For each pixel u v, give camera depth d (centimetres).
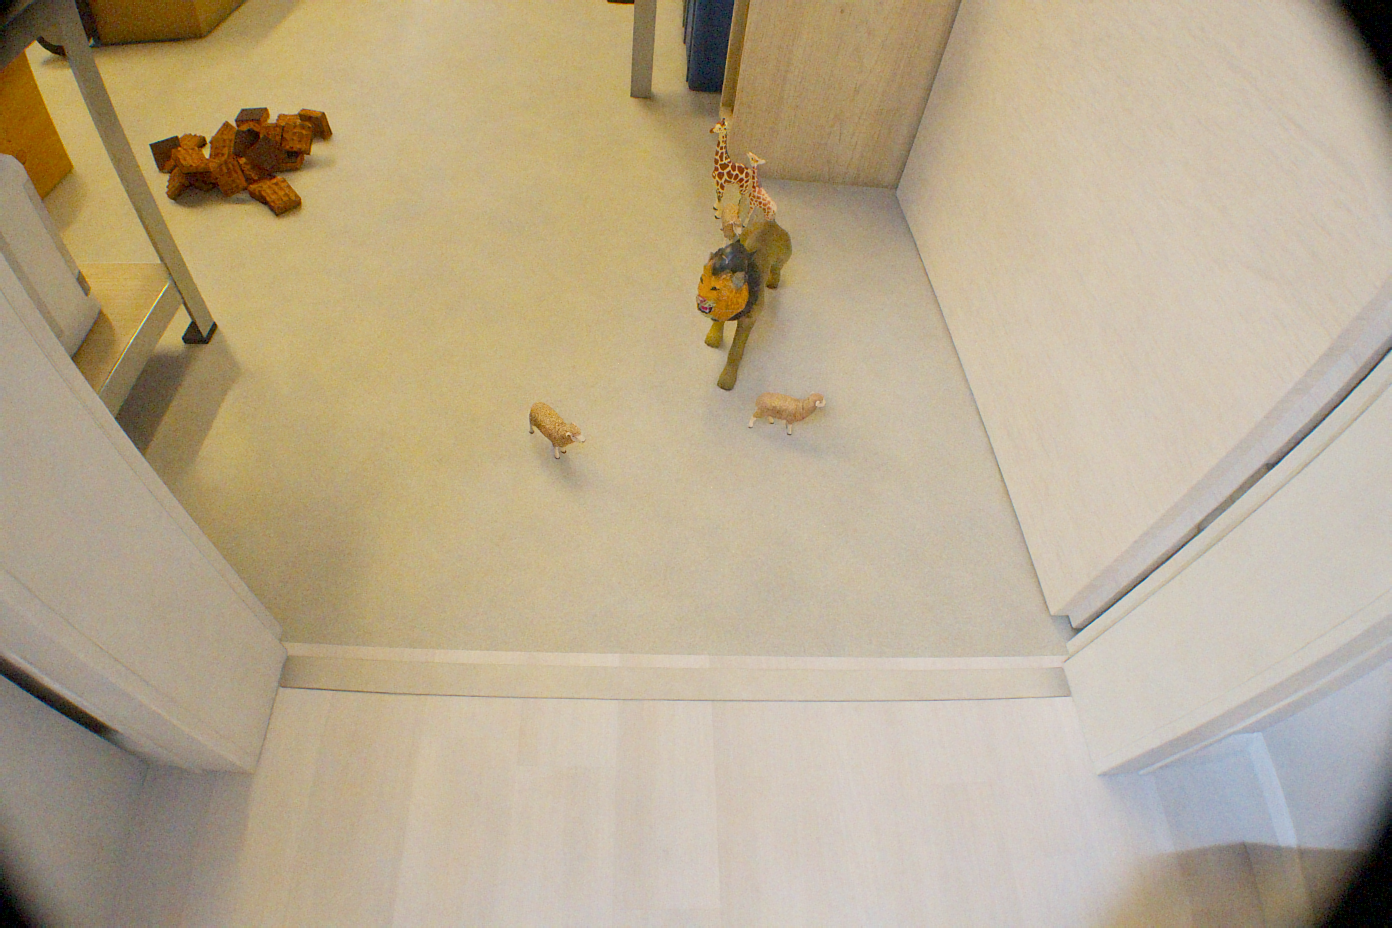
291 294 101.7
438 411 90.5
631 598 76.9
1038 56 83.2
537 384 94.9
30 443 35.0
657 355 100.4
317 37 157.8
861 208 129.0
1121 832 65.2
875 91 118.9
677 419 93.3
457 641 72.1
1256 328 51.7
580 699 69.6
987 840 64.3
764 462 90.2
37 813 45.1
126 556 44.0
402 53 154.1
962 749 69.7
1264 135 49.9
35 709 46.3
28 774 44.8
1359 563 41.7
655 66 158.7
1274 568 49.3
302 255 107.4
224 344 94.5
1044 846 64.2
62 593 37.8
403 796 62.4
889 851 63.2
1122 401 68.4
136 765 58.8
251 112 130.1
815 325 107.5
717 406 95.4
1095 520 72.1
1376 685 53.1
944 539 85.4
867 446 93.4
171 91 138.7
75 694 44.6
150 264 86.0
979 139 99.2
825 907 59.9
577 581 77.5
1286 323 48.7
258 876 56.7
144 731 51.8
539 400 93.2
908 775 67.7
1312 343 46.3
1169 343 61.8
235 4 166.7
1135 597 66.7
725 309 86.6
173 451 82.9
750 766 67.1
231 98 137.4
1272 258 49.9
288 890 56.4
